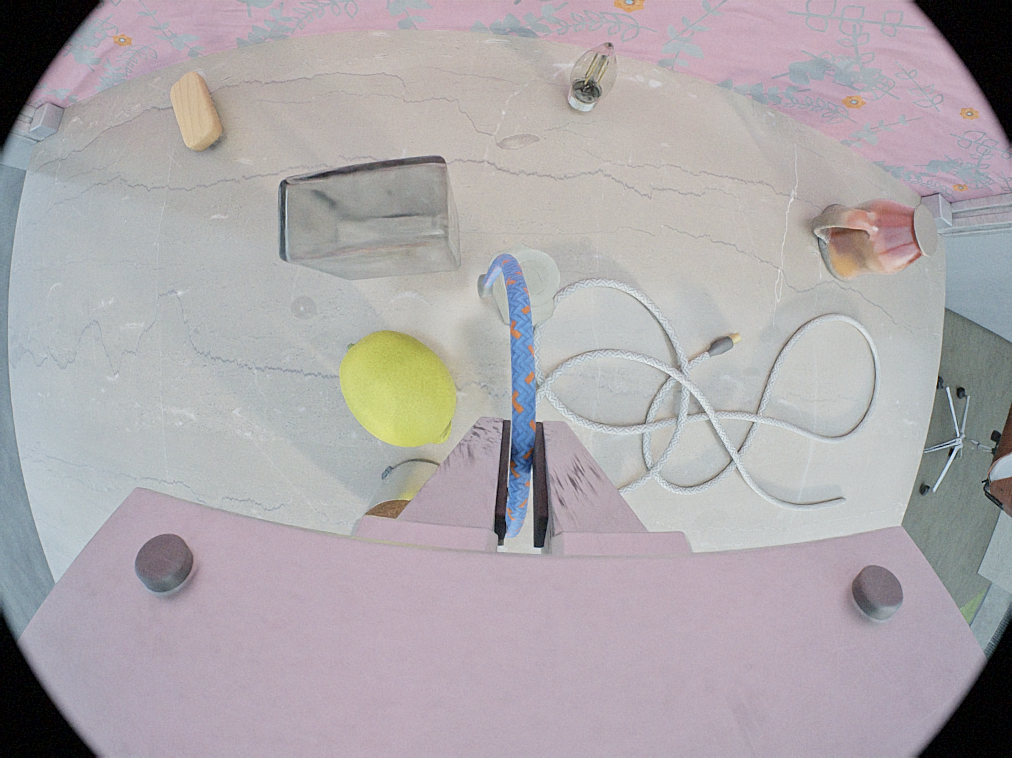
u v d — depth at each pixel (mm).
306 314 307
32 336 279
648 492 350
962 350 1258
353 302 309
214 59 257
